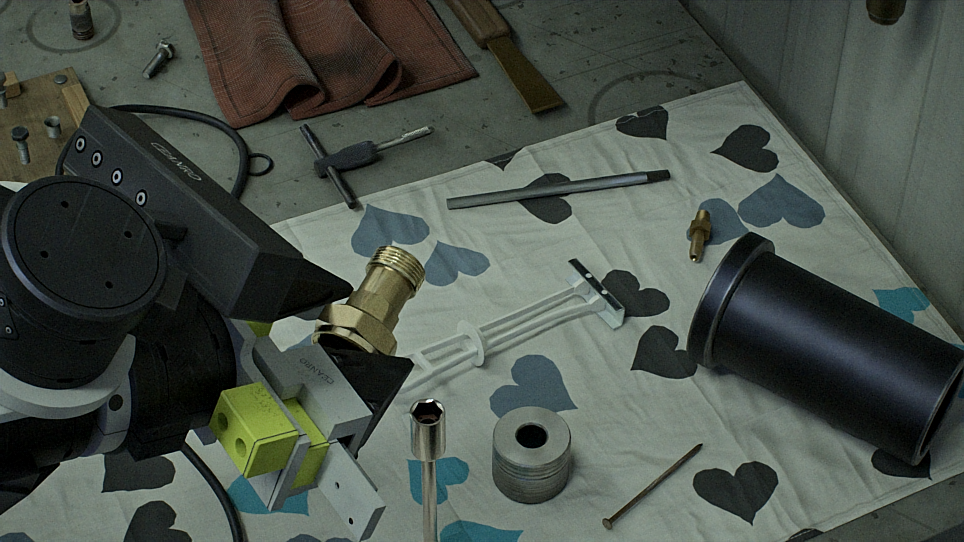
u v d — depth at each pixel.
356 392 0.747
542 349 1.100
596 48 1.302
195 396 0.722
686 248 1.160
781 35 1.272
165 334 0.715
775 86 1.304
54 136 1.204
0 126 1.226
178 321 0.720
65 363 0.629
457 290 1.134
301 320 1.117
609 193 1.196
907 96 1.143
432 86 1.269
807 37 1.239
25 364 0.629
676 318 1.118
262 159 1.220
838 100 1.213
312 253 1.156
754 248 1.042
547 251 1.158
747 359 1.037
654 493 1.025
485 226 1.174
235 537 0.996
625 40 1.309
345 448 0.739
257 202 1.191
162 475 1.033
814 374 1.015
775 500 1.020
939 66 1.094
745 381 1.082
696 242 1.147
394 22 1.317
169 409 0.711
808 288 1.030
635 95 1.266
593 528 1.008
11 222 0.611
